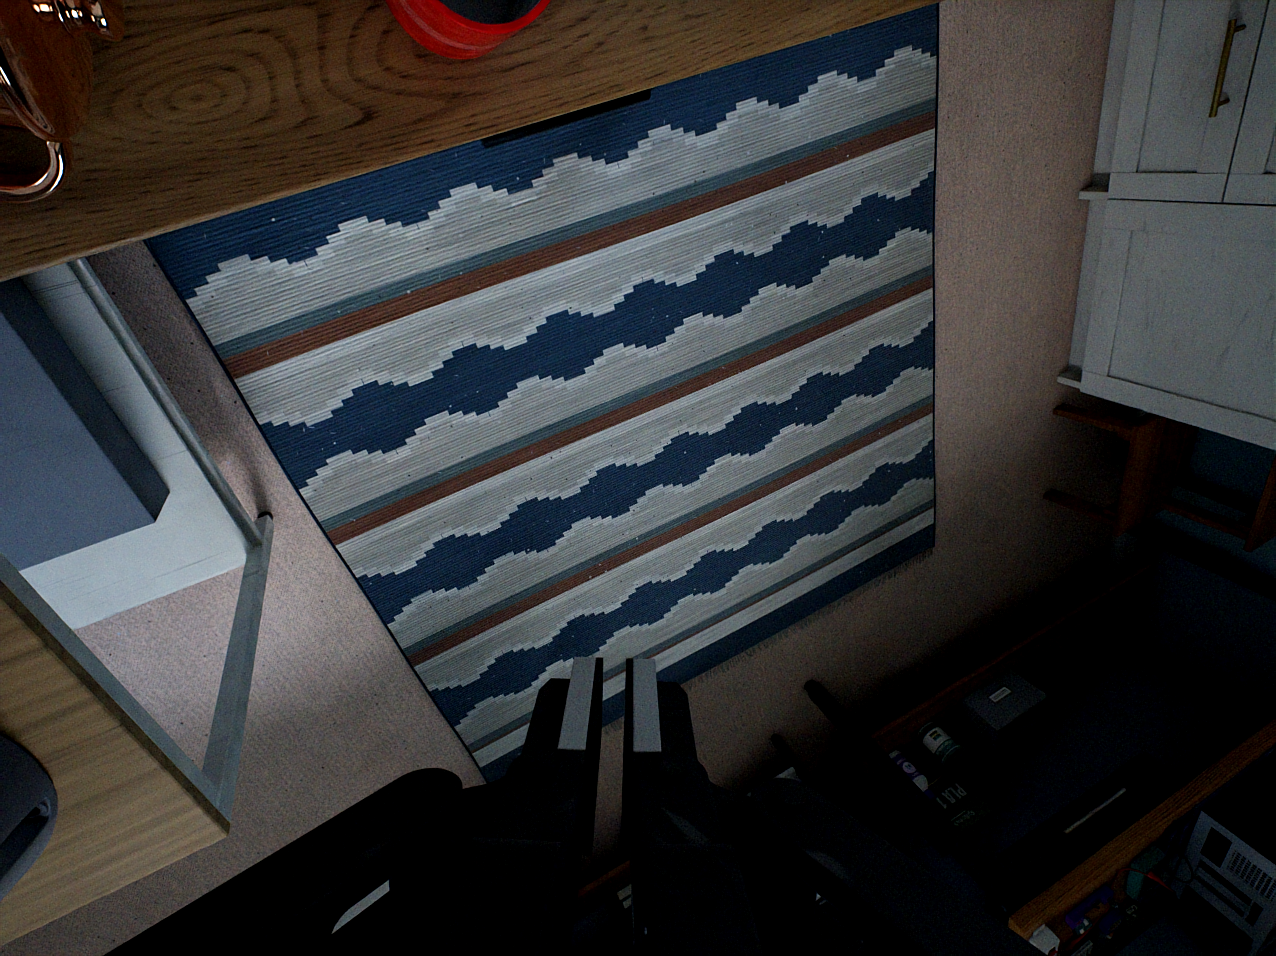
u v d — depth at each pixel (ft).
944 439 6.082
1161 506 6.618
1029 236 5.444
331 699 4.562
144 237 1.186
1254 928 4.990
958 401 5.941
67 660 1.663
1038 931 4.552
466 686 4.977
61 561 3.088
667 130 3.864
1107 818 5.026
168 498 3.163
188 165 1.165
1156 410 5.572
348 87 1.212
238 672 2.614
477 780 5.459
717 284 4.423
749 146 4.110
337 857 0.283
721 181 4.131
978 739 6.905
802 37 1.518
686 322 4.448
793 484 5.502
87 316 2.746
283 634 4.215
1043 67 4.792
